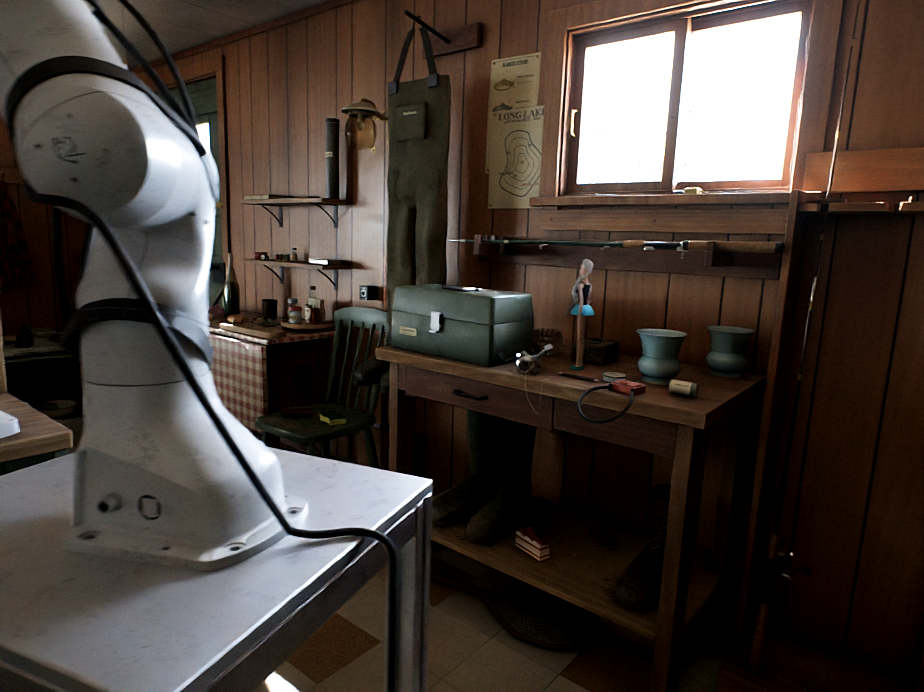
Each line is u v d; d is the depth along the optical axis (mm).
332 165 2567
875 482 1520
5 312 3879
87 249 610
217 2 2627
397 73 2112
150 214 498
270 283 3092
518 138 2057
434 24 2234
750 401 1662
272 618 451
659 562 1573
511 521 1916
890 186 1409
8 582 476
